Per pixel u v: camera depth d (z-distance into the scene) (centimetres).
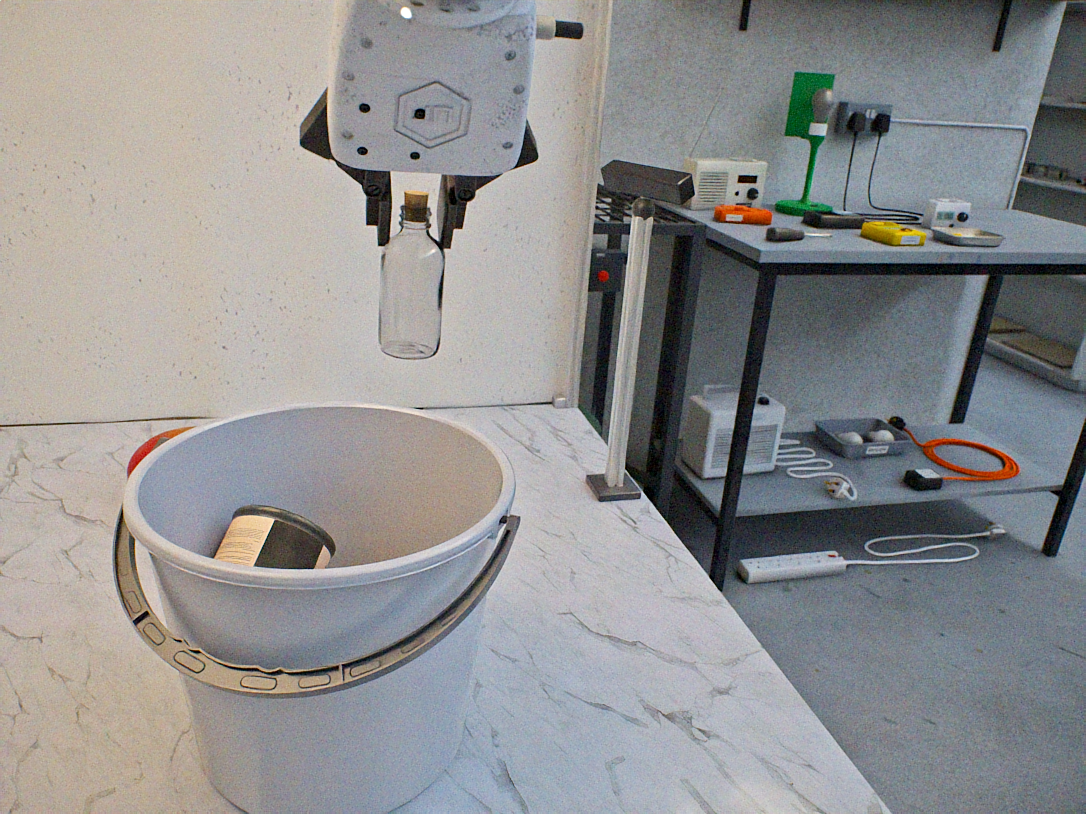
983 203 264.6
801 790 70.5
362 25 38.7
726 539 216.1
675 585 96.9
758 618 212.8
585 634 87.6
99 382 124.4
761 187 228.1
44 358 121.5
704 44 223.6
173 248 120.5
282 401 133.2
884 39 235.8
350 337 131.9
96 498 106.3
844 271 194.6
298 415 75.4
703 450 229.6
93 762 68.4
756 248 183.6
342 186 122.9
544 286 136.9
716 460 230.6
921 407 289.6
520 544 102.8
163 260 120.9
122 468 113.9
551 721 75.9
